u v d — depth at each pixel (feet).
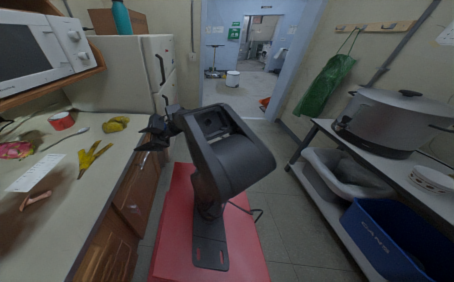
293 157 3.194
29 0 1.533
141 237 2.119
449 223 1.198
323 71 3.253
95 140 1.853
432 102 1.545
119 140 1.847
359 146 1.932
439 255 1.669
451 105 1.547
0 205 1.159
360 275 1.981
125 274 1.637
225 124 0.681
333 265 2.069
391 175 1.591
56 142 1.828
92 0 3.280
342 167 2.641
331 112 3.232
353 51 2.794
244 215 1.020
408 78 2.065
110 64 2.071
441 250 1.659
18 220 1.063
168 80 3.038
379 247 1.760
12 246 0.932
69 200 1.186
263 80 9.987
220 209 1.028
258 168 0.463
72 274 0.853
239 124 0.601
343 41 2.987
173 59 3.562
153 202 2.873
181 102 5.205
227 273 0.776
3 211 1.119
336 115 3.116
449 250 1.610
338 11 3.101
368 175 2.340
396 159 1.787
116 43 1.887
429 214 1.342
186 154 3.997
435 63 1.833
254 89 8.446
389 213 2.086
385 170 1.649
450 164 1.716
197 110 0.687
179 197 1.138
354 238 2.057
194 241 0.882
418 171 1.504
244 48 16.034
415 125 1.522
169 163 3.728
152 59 1.977
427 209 1.312
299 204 2.804
